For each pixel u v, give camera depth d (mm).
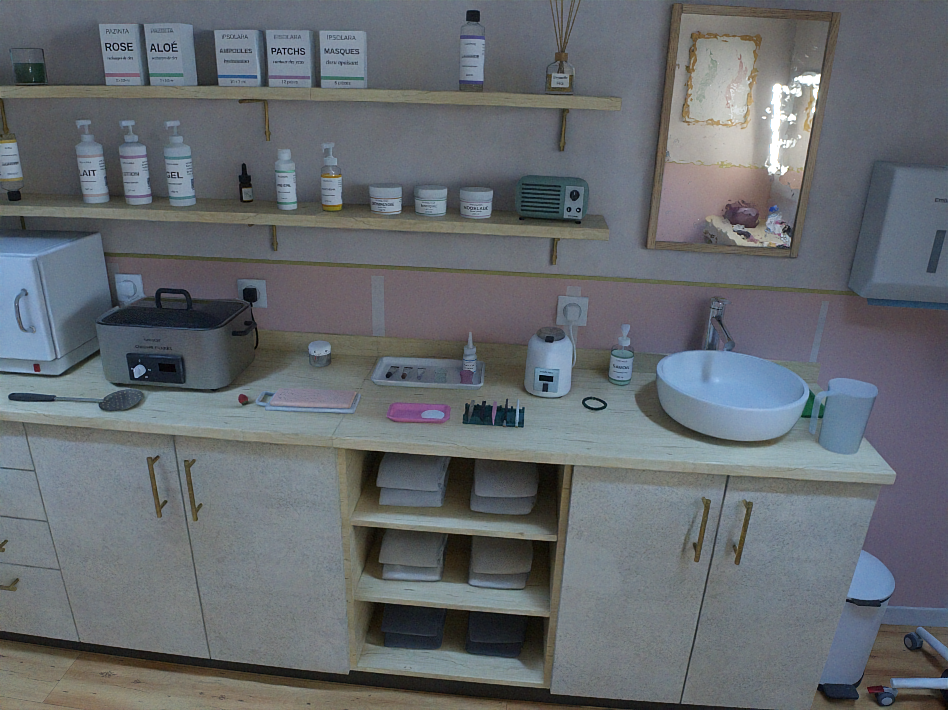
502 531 1680
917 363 1892
